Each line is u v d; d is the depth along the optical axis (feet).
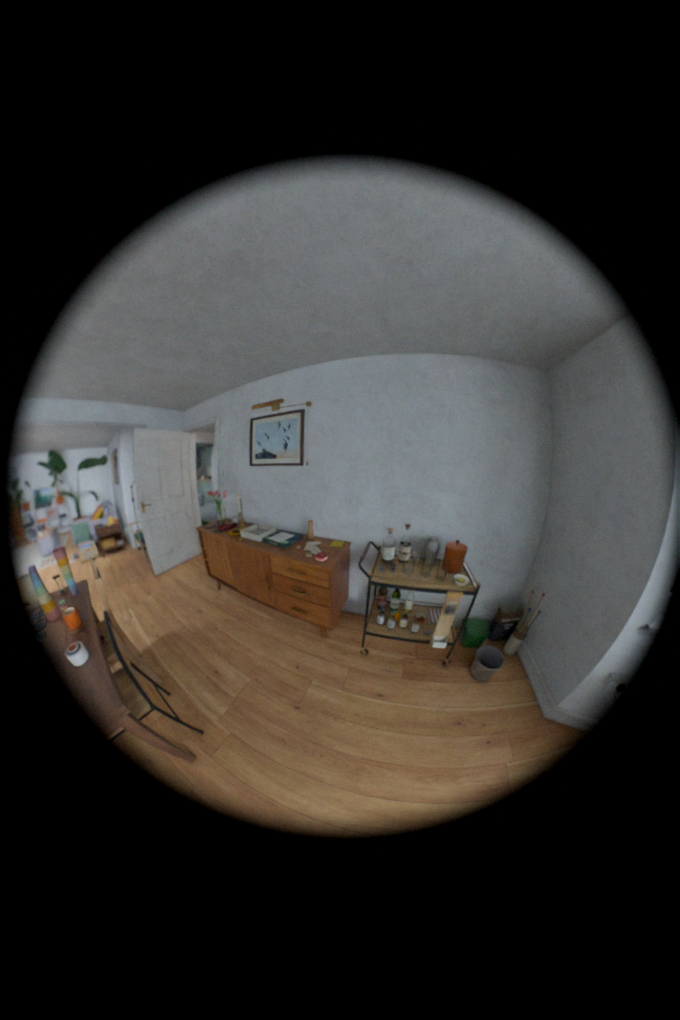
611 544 1.211
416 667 3.279
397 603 4.247
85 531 4.404
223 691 2.263
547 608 2.468
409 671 3.195
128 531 7.019
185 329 2.116
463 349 3.118
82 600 1.100
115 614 2.746
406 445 4.231
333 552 4.374
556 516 2.830
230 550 4.778
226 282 1.422
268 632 4.304
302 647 3.953
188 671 2.395
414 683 2.851
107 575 4.094
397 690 2.734
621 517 1.065
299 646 3.975
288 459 5.271
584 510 1.963
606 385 1.059
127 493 6.645
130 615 3.061
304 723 1.982
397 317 2.545
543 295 0.921
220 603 5.066
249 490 6.005
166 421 6.184
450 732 1.546
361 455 4.615
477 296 1.561
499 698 1.874
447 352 3.405
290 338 3.269
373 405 4.310
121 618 2.760
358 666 3.450
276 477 5.538
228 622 4.344
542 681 1.577
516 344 2.284
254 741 1.417
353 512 4.922
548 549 2.965
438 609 4.226
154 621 3.338
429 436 4.023
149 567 5.817
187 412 6.870
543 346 1.932
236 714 1.853
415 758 1.210
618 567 0.973
